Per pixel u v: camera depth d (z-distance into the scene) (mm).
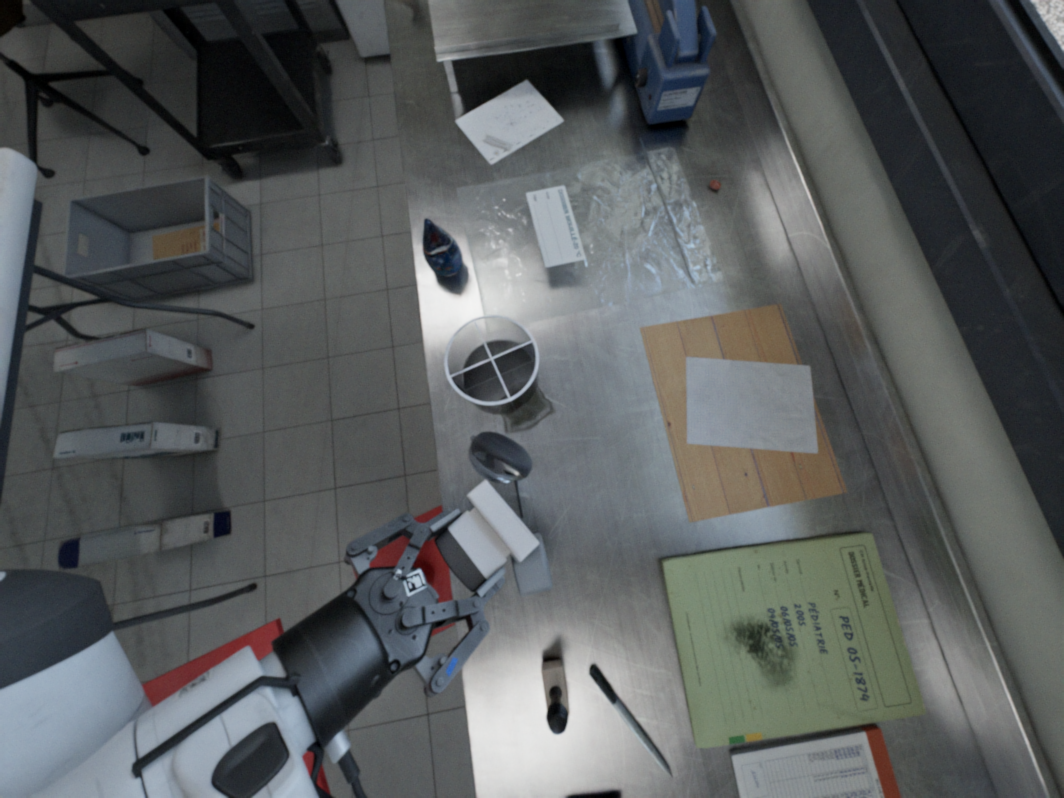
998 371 357
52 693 167
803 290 559
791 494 492
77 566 1065
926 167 386
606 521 484
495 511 335
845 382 521
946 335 406
